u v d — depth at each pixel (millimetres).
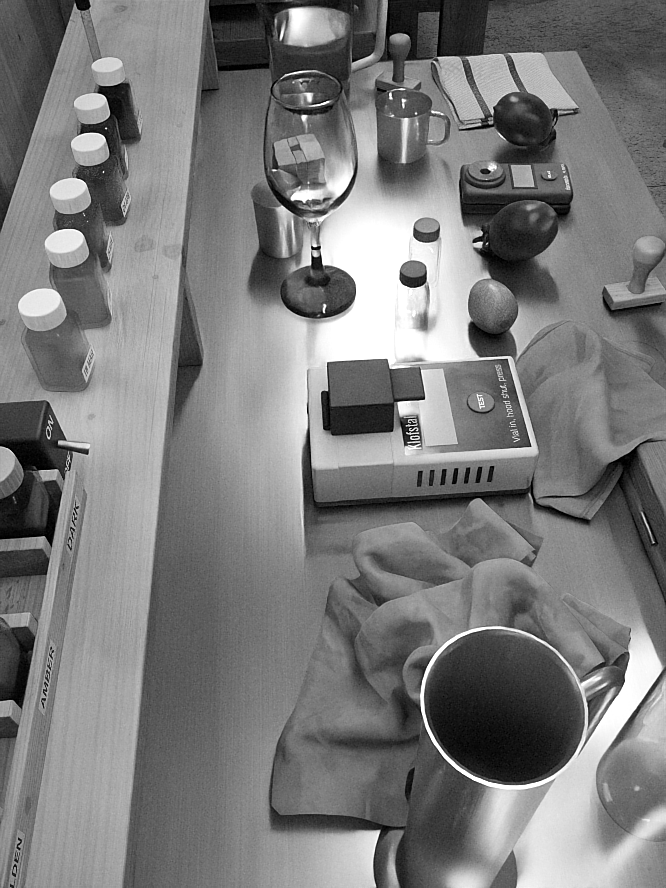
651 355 731
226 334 764
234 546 617
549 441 653
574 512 619
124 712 381
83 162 577
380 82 1026
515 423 613
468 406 624
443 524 624
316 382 646
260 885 472
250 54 1156
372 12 1180
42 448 429
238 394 716
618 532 615
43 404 438
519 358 713
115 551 437
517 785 256
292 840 487
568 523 622
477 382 640
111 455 478
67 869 340
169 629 576
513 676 311
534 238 765
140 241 606
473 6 1560
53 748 372
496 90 1021
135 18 841
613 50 2938
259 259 832
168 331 544
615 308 761
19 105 958
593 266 810
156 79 760
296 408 703
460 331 757
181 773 513
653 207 868
